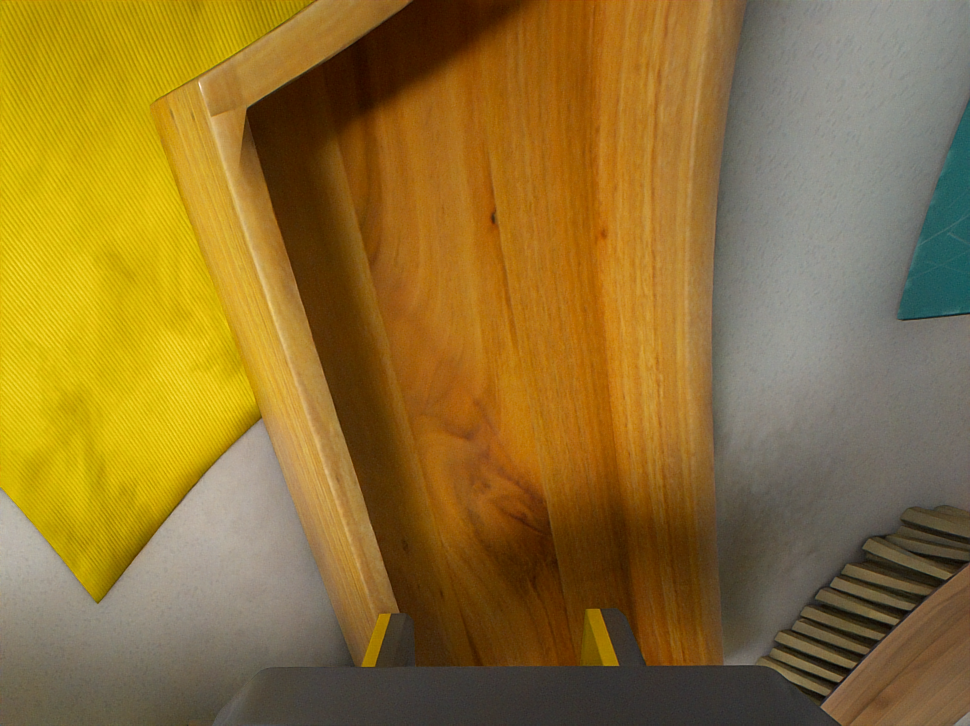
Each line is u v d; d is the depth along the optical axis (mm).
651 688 148
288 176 277
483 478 354
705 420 329
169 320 294
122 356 294
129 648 347
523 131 298
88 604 332
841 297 391
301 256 289
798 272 377
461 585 376
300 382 266
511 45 286
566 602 402
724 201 350
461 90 286
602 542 393
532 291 325
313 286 295
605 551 396
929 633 431
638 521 382
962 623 424
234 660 367
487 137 295
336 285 298
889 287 397
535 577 388
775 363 395
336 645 382
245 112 229
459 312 318
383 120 281
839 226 374
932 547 455
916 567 449
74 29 254
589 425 361
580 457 367
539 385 344
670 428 337
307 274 293
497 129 295
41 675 339
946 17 352
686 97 275
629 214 307
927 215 385
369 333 310
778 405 407
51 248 273
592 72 298
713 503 350
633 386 343
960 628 424
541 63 292
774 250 368
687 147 280
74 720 353
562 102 299
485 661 401
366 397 320
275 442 317
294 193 280
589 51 296
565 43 292
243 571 349
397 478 340
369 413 323
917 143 370
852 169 365
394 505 345
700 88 272
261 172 236
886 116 360
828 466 436
